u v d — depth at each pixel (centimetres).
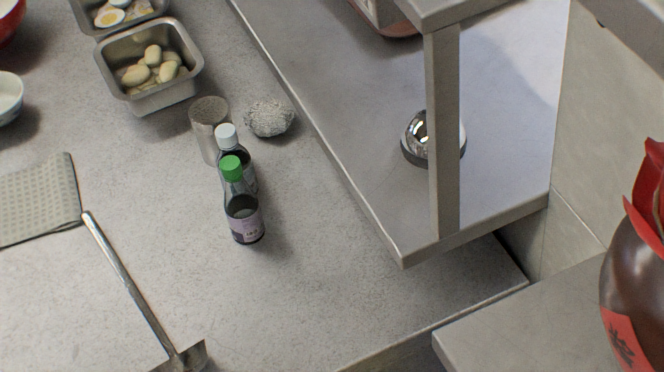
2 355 129.7
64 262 139.0
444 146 99.5
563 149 105.7
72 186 147.1
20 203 146.8
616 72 89.1
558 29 132.8
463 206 114.4
